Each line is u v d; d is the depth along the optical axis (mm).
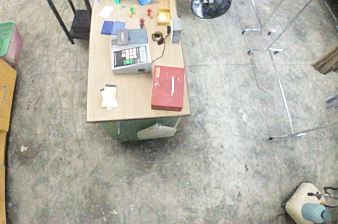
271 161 2041
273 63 2247
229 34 2480
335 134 2242
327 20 2876
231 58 2369
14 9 2242
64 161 1798
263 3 2756
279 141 2120
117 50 1088
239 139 2071
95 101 1068
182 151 1962
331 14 2722
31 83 1980
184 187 1862
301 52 2558
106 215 1706
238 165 1987
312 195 1682
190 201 1830
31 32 2164
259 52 2453
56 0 2345
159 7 1312
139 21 1263
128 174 1837
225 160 1986
